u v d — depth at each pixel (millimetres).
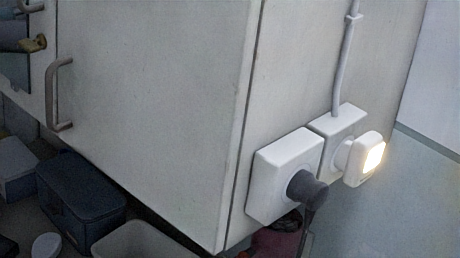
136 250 1417
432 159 971
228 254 1384
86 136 867
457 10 864
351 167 778
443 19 883
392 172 1030
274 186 717
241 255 1069
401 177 1021
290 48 680
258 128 705
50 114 843
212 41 649
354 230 1124
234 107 660
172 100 721
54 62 814
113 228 1403
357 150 763
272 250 1100
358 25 767
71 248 1418
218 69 657
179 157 746
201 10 645
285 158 715
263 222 747
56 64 814
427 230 1019
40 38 858
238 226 773
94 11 764
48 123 850
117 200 1389
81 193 1396
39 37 859
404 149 1000
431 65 921
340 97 816
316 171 778
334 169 813
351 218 1120
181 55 687
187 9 658
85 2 771
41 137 1754
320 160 781
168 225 1467
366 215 1095
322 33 714
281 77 693
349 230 1132
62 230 1439
